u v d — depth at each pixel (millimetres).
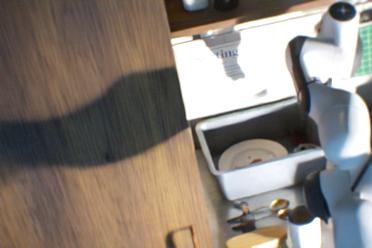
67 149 2043
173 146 2081
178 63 2640
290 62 2093
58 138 2021
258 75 2705
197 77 2675
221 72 2677
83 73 1931
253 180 2571
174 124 2044
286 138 2795
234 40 2621
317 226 2331
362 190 1820
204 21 2363
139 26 1884
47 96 1952
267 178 2577
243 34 2614
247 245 2381
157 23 1886
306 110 1977
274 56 2673
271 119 2756
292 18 2614
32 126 1992
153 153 2084
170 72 1961
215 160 2769
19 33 1853
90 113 1994
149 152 2081
